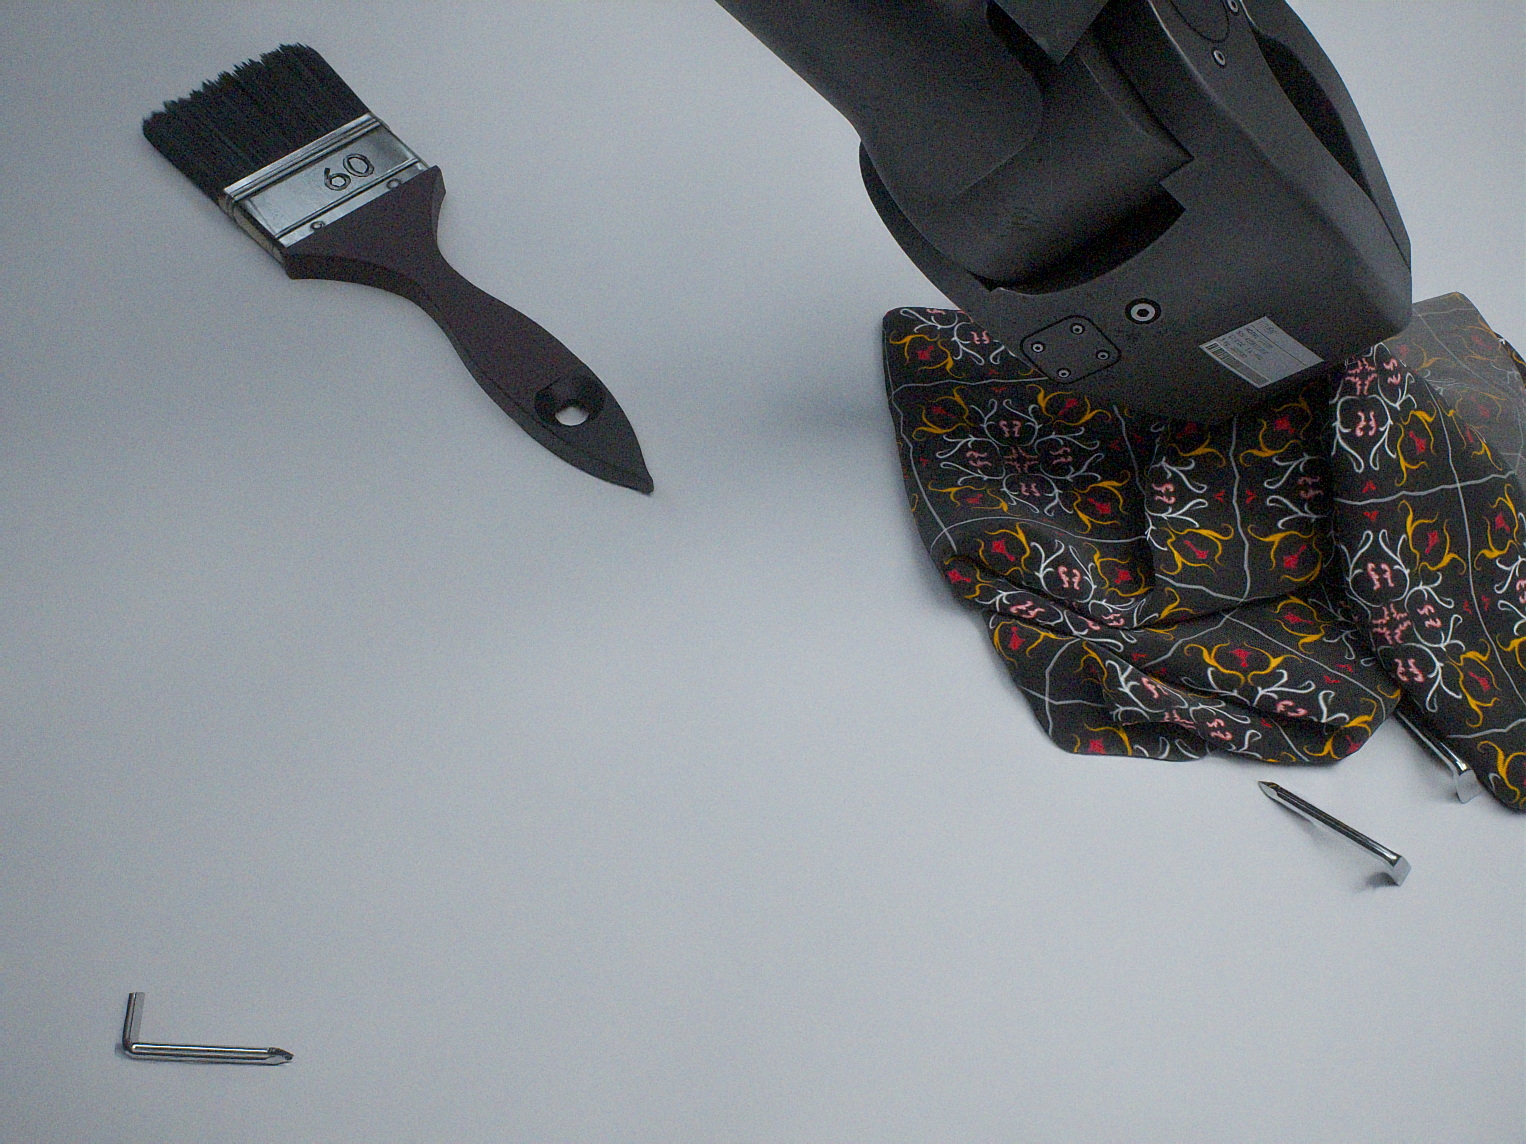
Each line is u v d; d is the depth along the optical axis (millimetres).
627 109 543
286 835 386
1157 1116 346
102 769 396
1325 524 409
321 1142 343
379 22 572
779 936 371
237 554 435
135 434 460
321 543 437
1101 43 311
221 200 506
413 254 487
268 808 390
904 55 308
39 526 440
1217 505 416
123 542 437
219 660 415
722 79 553
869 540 437
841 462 453
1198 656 397
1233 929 371
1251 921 373
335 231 493
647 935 371
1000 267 349
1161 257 339
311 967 366
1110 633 403
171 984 364
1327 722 386
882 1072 352
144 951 368
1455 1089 349
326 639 419
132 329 484
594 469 447
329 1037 357
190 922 373
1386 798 391
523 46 564
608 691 409
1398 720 404
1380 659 394
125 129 538
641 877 379
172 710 406
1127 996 362
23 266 500
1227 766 396
